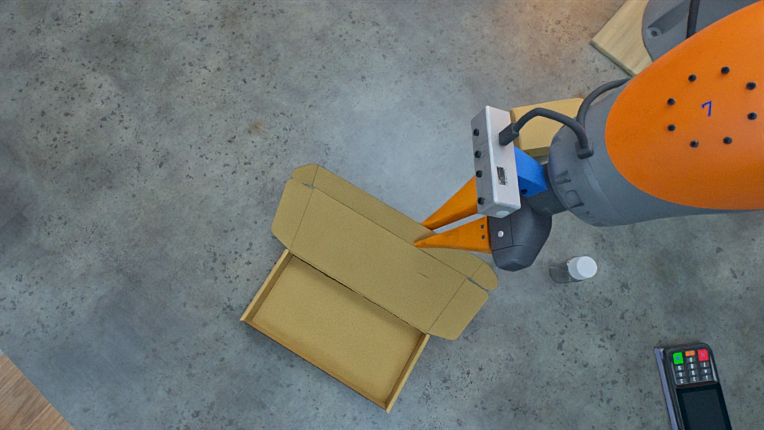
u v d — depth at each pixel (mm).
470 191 468
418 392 621
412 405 617
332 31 743
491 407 621
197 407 605
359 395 617
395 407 616
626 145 299
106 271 640
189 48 724
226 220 664
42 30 720
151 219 660
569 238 680
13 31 718
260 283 646
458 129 713
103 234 652
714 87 253
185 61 719
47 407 878
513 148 354
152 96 703
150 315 629
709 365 628
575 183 336
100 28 726
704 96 257
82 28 724
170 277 642
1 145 675
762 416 634
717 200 281
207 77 714
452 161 700
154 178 674
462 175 696
